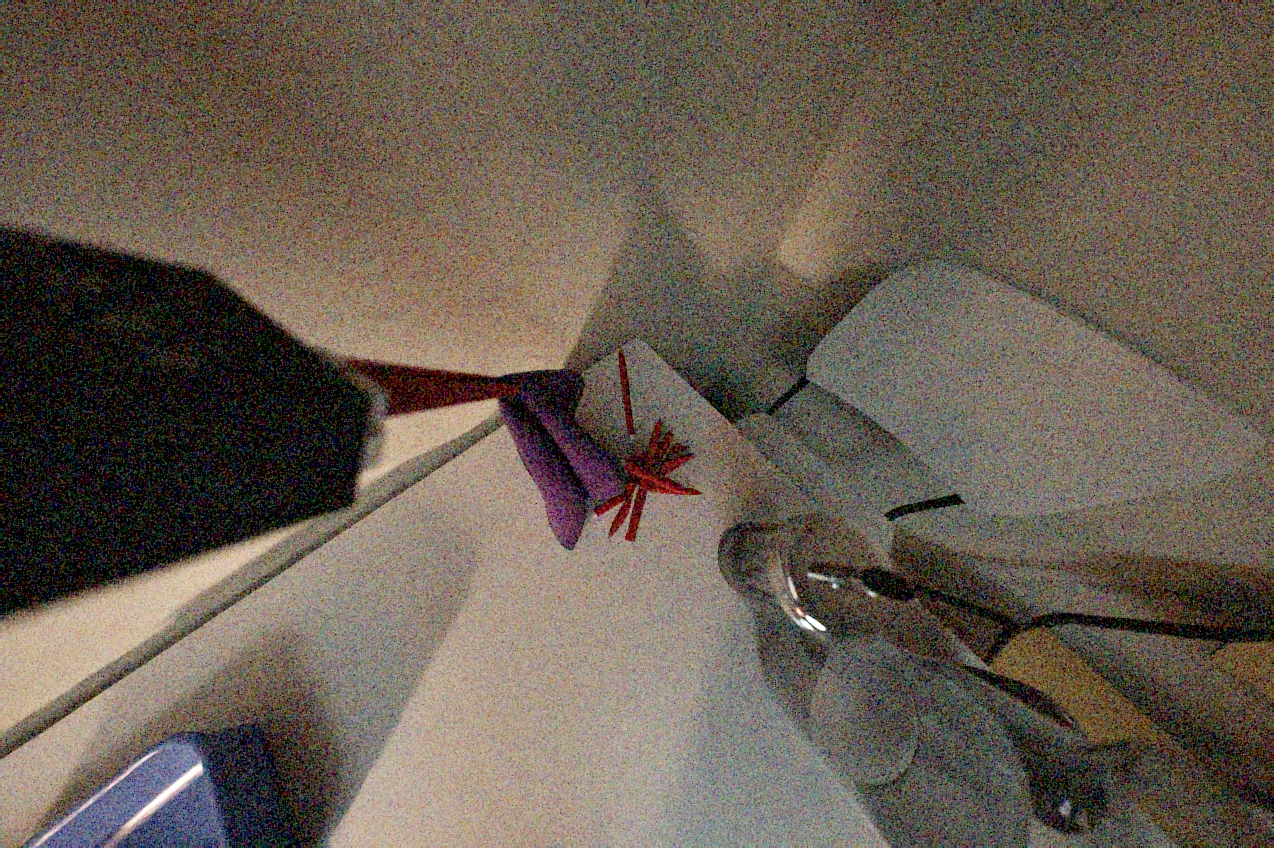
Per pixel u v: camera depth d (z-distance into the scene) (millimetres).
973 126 317
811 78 301
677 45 200
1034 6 257
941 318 374
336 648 257
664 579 278
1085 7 242
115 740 233
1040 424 354
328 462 67
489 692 244
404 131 148
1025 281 354
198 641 260
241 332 64
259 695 244
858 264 479
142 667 252
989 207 342
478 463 325
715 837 211
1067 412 335
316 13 112
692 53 210
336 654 255
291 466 61
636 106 211
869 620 152
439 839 211
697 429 340
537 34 154
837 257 497
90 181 108
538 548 289
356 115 135
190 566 246
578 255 273
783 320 658
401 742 232
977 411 392
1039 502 377
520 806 218
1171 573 411
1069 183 294
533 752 229
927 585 820
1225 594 382
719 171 312
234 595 302
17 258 52
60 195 106
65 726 237
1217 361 290
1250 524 334
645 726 235
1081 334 307
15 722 246
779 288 618
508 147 181
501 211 204
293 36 113
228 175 125
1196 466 284
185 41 101
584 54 172
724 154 299
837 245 486
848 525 171
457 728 235
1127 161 266
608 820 214
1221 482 332
